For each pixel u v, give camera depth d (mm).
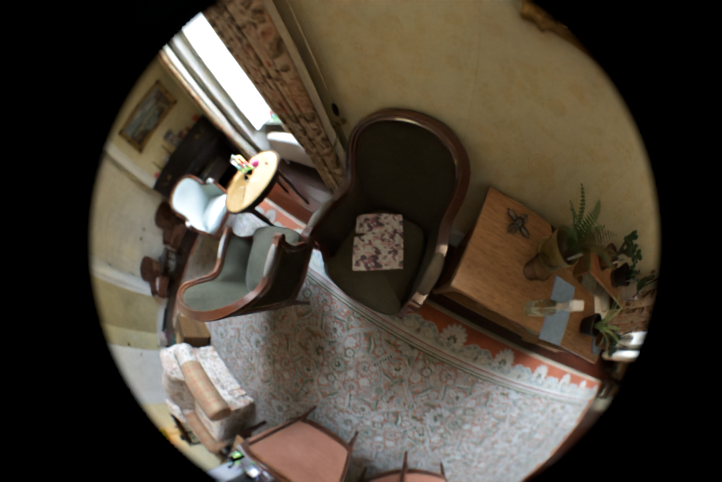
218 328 1402
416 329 1119
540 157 327
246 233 1729
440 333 1075
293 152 1540
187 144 1357
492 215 530
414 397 930
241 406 849
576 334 289
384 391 988
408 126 515
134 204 924
